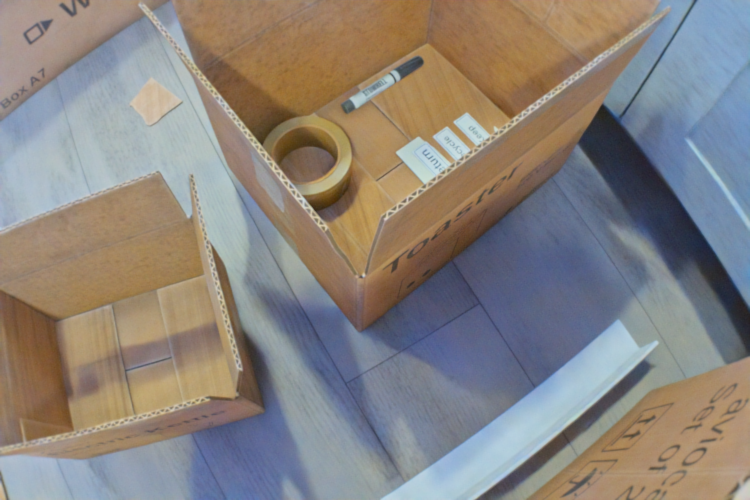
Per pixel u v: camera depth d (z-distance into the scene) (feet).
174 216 1.643
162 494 1.813
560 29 1.762
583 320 2.063
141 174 2.293
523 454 1.767
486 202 1.770
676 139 1.708
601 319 2.064
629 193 2.271
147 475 1.837
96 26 2.462
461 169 1.127
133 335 2.018
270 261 2.150
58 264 1.637
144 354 1.992
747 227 1.549
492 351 2.023
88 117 2.412
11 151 2.353
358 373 1.994
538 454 1.877
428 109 2.378
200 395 1.931
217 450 1.882
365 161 2.295
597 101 1.734
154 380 1.956
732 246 1.657
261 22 1.716
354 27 2.076
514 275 2.132
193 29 1.544
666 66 1.580
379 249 1.262
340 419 1.932
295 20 1.817
